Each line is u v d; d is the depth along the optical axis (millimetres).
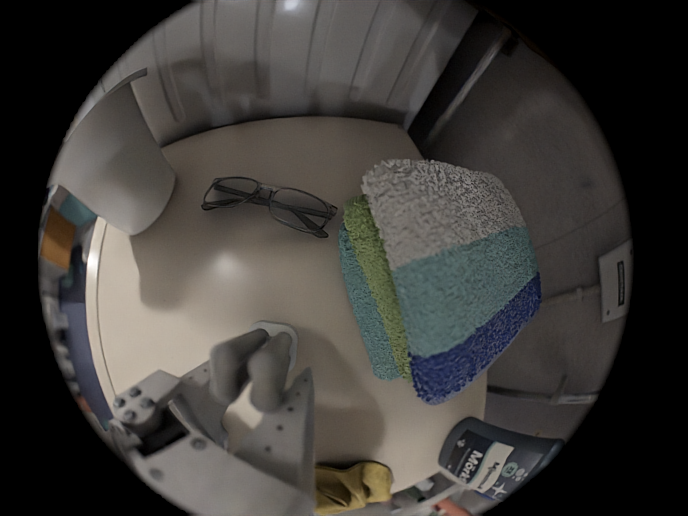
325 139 217
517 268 84
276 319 145
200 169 172
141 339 105
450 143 272
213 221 158
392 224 83
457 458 84
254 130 204
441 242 74
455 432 120
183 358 115
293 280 158
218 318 135
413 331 74
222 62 102
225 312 138
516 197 176
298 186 186
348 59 145
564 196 91
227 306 140
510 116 125
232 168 180
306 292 157
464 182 95
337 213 185
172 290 131
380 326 128
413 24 71
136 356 96
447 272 70
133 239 130
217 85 136
